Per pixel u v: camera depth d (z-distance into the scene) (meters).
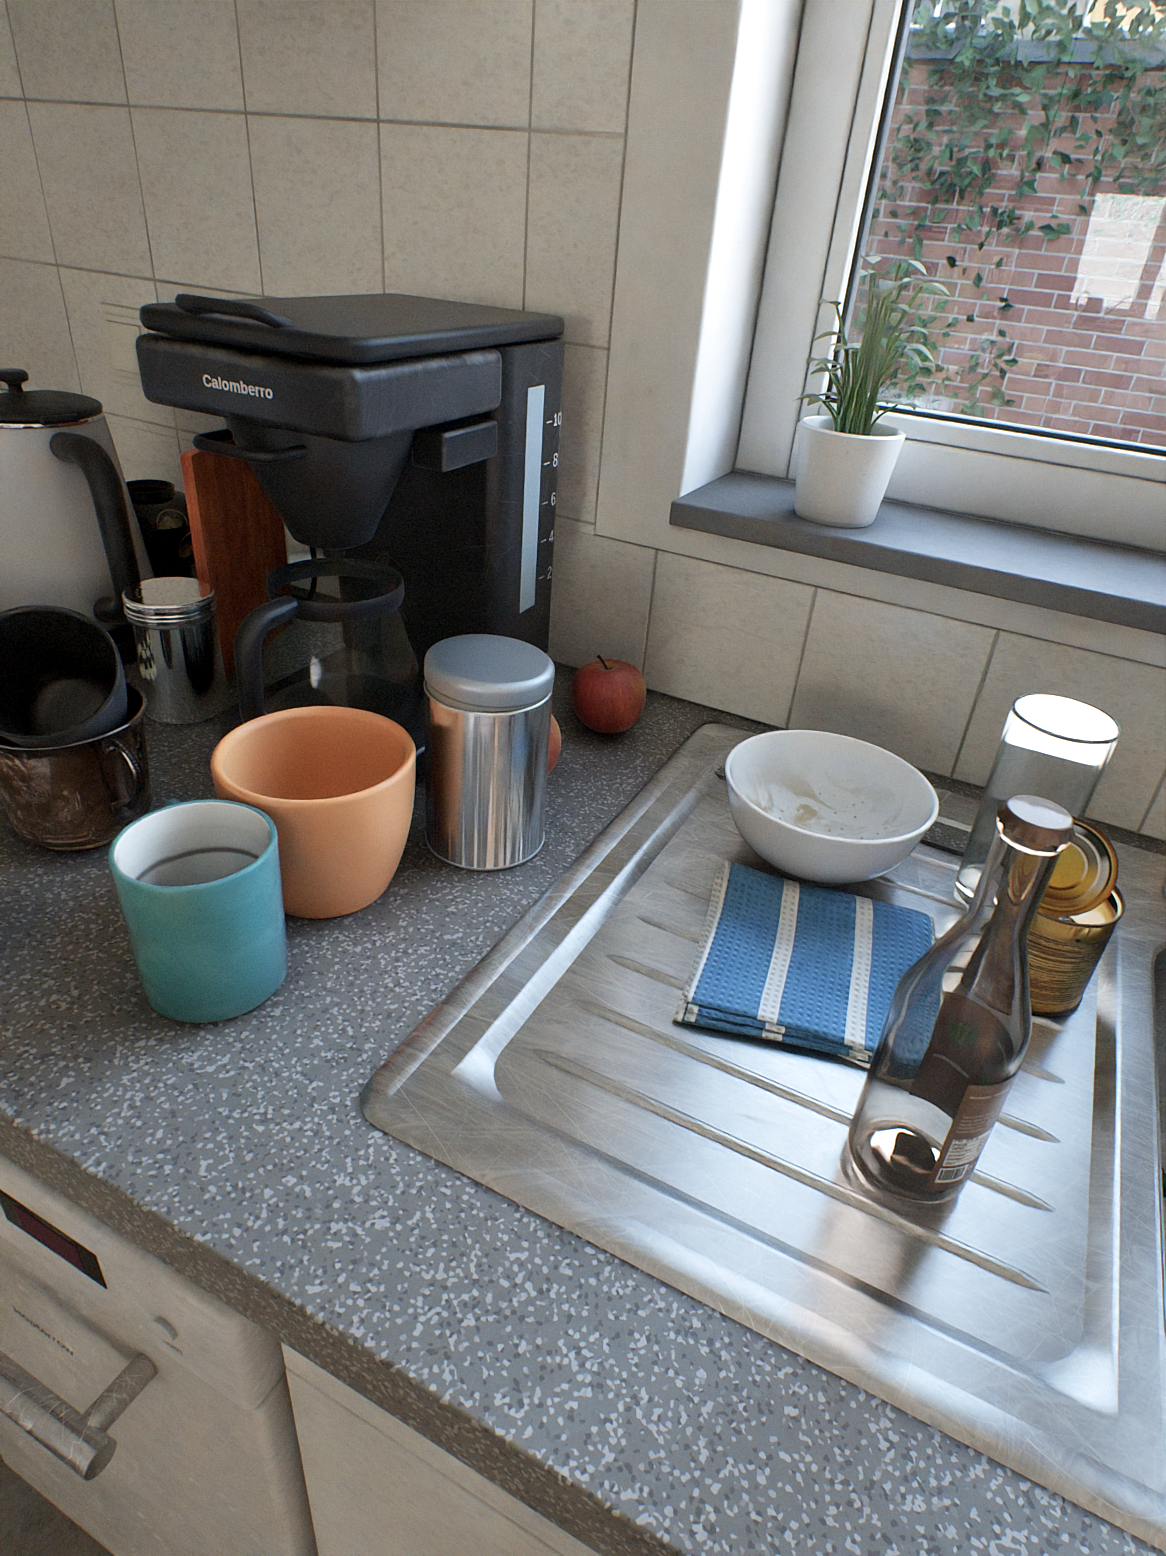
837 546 0.740
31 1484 0.967
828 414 0.850
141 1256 0.505
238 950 0.482
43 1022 0.492
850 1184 0.453
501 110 0.731
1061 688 0.728
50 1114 0.445
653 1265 0.402
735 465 0.906
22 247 1.025
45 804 0.583
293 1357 0.514
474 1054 0.495
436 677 0.574
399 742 0.591
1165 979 0.647
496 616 0.756
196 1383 0.559
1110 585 0.684
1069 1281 0.420
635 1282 0.398
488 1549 0.505
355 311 0.625
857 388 0.725
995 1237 0.435
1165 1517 0.336
